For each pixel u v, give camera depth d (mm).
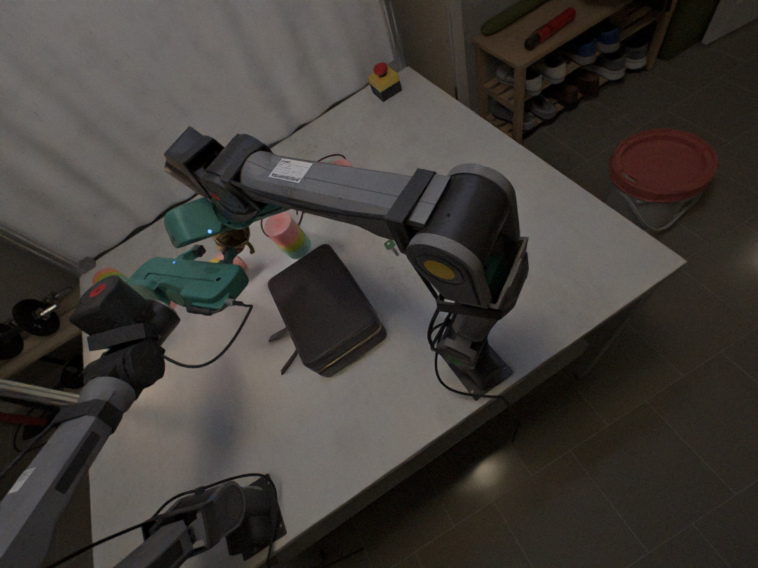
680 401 1190
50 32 727
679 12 1710
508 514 1172
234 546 533
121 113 877
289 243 818
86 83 807
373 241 834
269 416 700
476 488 1229
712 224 1432
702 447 1120
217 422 724
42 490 327
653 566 1027
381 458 610
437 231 266
